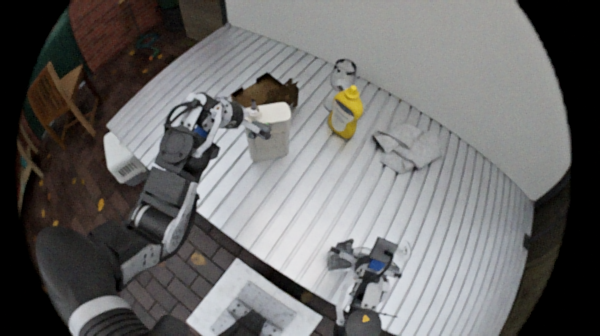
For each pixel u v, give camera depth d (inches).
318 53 37.14
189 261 48.63
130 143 29.27
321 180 28.72
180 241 15.10
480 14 16.69
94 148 59.81
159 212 14.05
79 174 55.53
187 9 69.55
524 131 22.49
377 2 24.55
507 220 26.44
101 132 62.52
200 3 64.16
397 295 22.54
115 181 55.62
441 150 31.08
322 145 30.29
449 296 22.14
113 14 65.89
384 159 29.67
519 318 25.75
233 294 30.18
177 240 14.43
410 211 26.91
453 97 28.34
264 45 38.90
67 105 46.36
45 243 4.53
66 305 3.68
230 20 40.84
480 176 29.56
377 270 16.80
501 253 24.19
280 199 26.97
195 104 14.61
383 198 27.54
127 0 65.21
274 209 26.44
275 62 36.86
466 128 30.37
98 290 5.45
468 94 26.26
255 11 36.20
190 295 45.24
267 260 24.41
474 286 22.43
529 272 35.14
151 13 84.60
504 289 21.58
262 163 28.81
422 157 28.83
